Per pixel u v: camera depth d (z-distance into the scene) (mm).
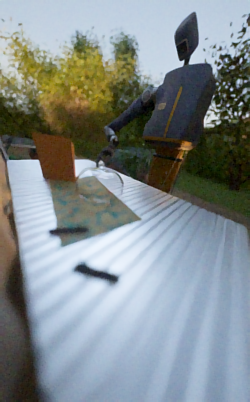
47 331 161
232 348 180
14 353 122
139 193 667
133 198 597
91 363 143
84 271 234
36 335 157
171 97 765
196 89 694
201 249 343
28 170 747
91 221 383
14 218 704
